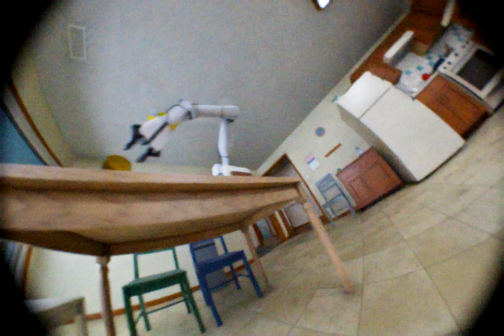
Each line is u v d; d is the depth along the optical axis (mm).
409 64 831
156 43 648
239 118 1993
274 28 919
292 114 2384
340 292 382
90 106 653
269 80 1562
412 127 739
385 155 1212
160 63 827
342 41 1155
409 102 722
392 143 940
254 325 377
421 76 740
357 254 609
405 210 599
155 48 681
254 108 1930
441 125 477
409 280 182
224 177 331
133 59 641
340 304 309
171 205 225
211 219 605
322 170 2318
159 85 1011
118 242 393
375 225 797
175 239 640
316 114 2421
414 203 560
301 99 2097
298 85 1790
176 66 940
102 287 206
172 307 678
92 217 103
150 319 443
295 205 4123
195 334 337
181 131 1699
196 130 1821
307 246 1472
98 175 122
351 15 768
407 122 778
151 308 631
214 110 563
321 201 2287
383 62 1040
